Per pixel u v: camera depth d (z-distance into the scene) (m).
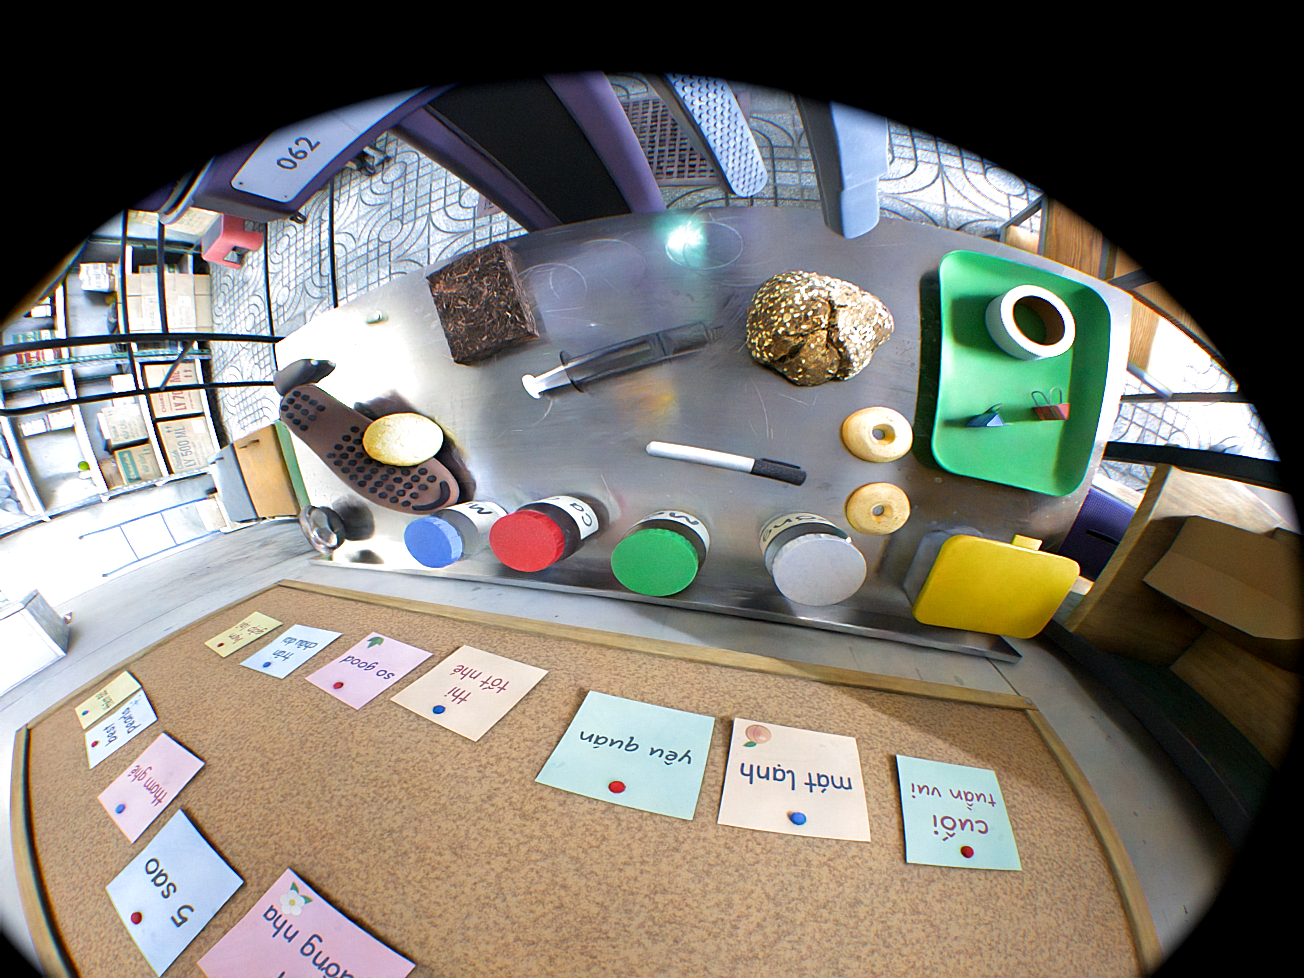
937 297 0.099
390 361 0.269
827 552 0.200
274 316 0.761
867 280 0.112
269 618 0.295
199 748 0.140
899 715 0.179
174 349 0.758
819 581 0.215
